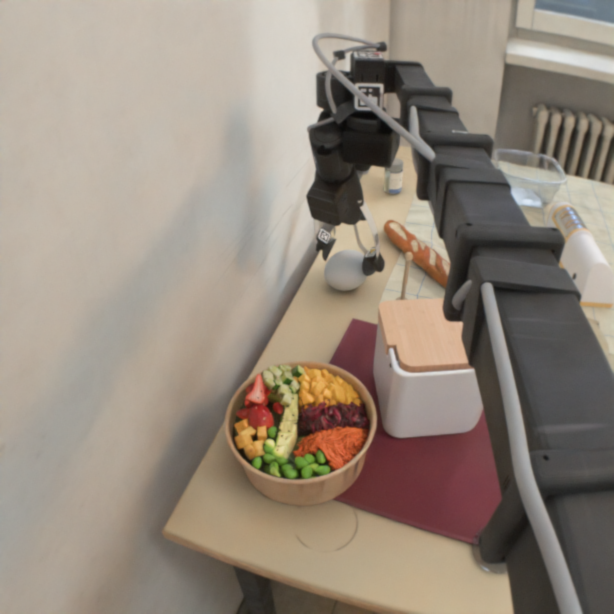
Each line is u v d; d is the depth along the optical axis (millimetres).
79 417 410
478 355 210
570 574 106
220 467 570
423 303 591
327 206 586
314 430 526
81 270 380
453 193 267
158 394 536
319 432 522
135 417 499
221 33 492
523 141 1580
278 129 703
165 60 415
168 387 555
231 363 718
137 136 408
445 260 815
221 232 603
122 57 361
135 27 364
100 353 424
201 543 498
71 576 426
